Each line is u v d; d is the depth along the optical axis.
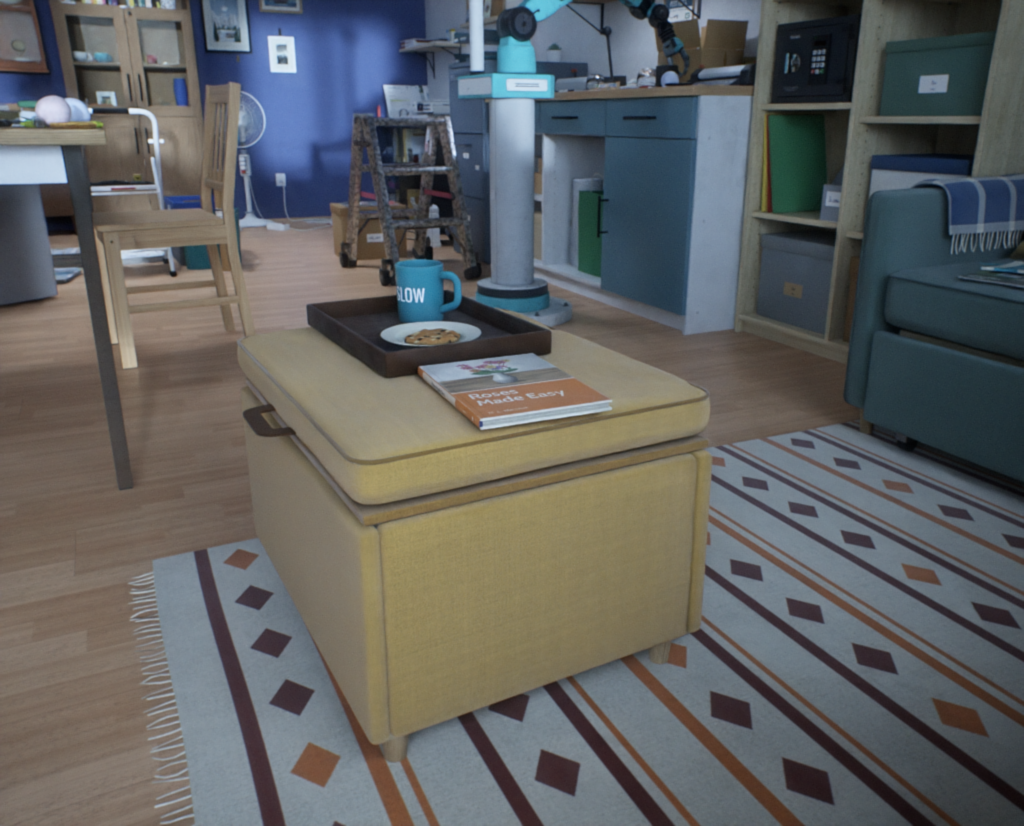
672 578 1.168
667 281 3.166
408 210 4.526
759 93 2.933
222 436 2.151
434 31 6.505
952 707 1.164
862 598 1.424
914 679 1.221
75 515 1.728
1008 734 1.116
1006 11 2.126
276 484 1.265
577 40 4.677
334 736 1.107
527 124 3.158
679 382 1.145
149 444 2.099
